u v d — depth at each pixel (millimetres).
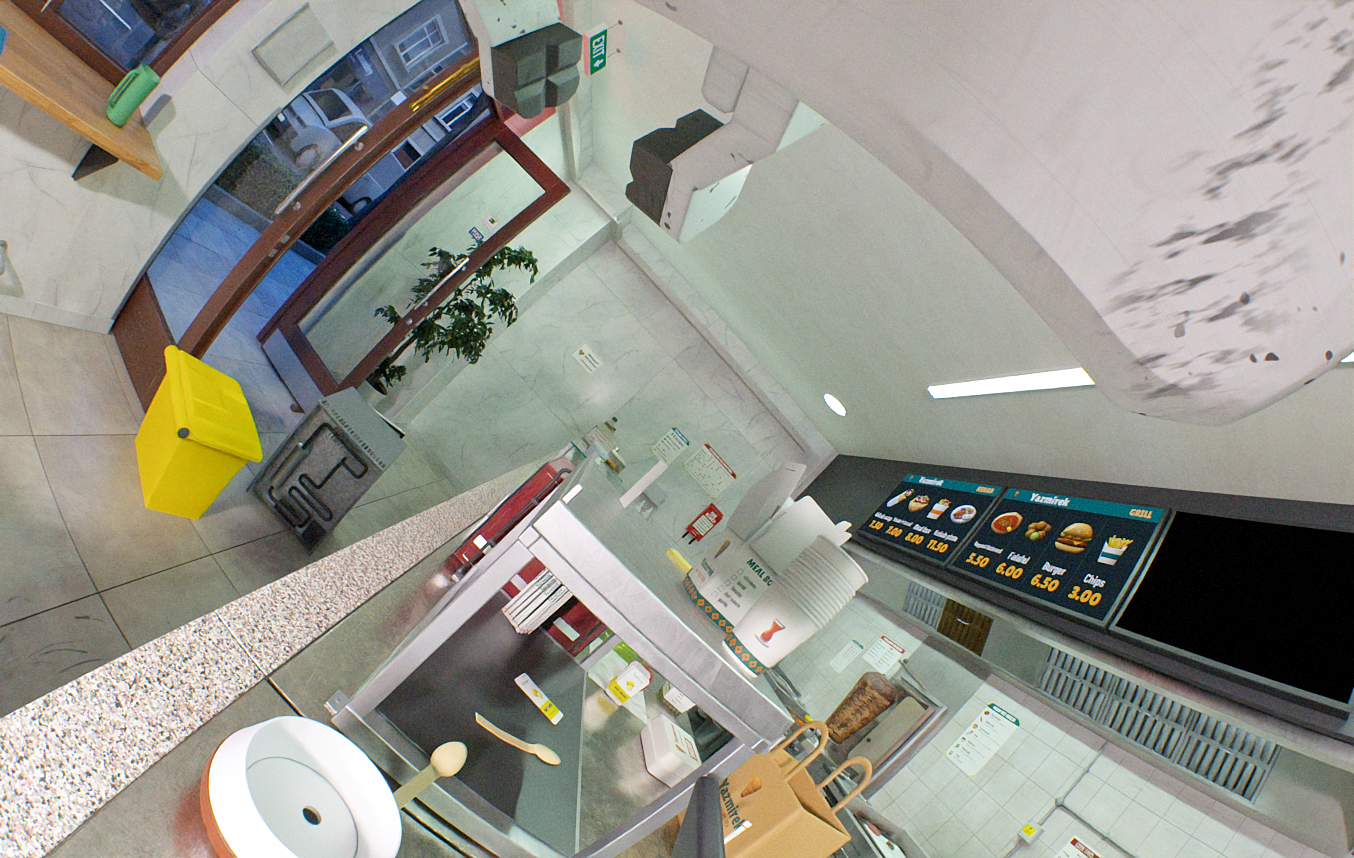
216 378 1275
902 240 1933
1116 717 1516
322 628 509
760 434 4601
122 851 92
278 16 937
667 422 4480
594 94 2963
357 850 253
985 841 1659
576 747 717
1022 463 2292
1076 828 1340
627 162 3473
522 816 473
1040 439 2037
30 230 544
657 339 4475
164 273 1784
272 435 2096
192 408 1062
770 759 819
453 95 1463
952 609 3006
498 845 423
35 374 685
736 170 68
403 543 880
